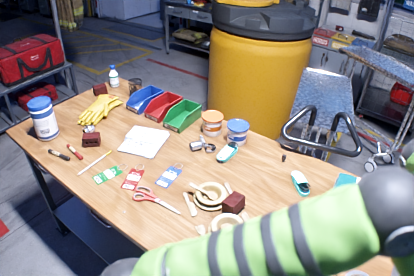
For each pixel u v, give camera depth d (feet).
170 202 3.586
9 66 8.318
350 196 0.986
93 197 3.572
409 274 1.001
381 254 0.933
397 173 0.950
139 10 21.083
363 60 7.607
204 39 14.032
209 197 3.574
